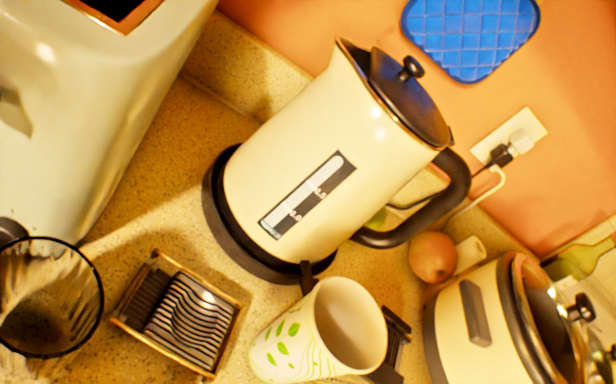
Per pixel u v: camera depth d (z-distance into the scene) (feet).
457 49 1.446
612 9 1.302
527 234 2.337
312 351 0.848
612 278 2.654
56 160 0.592
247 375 1.029
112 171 0.739
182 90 1.555
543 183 2.020
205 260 1.172
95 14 0.538
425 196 2.047
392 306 1.645
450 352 1.413
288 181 1.095
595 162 1.884
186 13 0.723
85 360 0.771
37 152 0.571
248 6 1.459
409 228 1.369
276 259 1.243
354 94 0.967
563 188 2.037
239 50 1.526
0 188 0.628
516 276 1.386
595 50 1.444
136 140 0.801
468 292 1.377
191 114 1.510
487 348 1.297
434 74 1.622
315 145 1.036
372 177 1.034
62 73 0.489
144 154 1.242
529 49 1.490
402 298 1.726
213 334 0.970
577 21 1.368
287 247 1.201
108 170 0.715
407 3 1.347
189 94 1.571
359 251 1.720
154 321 0.872
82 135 0.572
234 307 1.051
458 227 2.210
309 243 1.197
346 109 0.979
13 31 0.441
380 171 1.022
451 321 1.483
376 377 1.239
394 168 1.021
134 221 1.080
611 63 1.474
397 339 1.433
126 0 0.919
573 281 2.059
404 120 0.931
